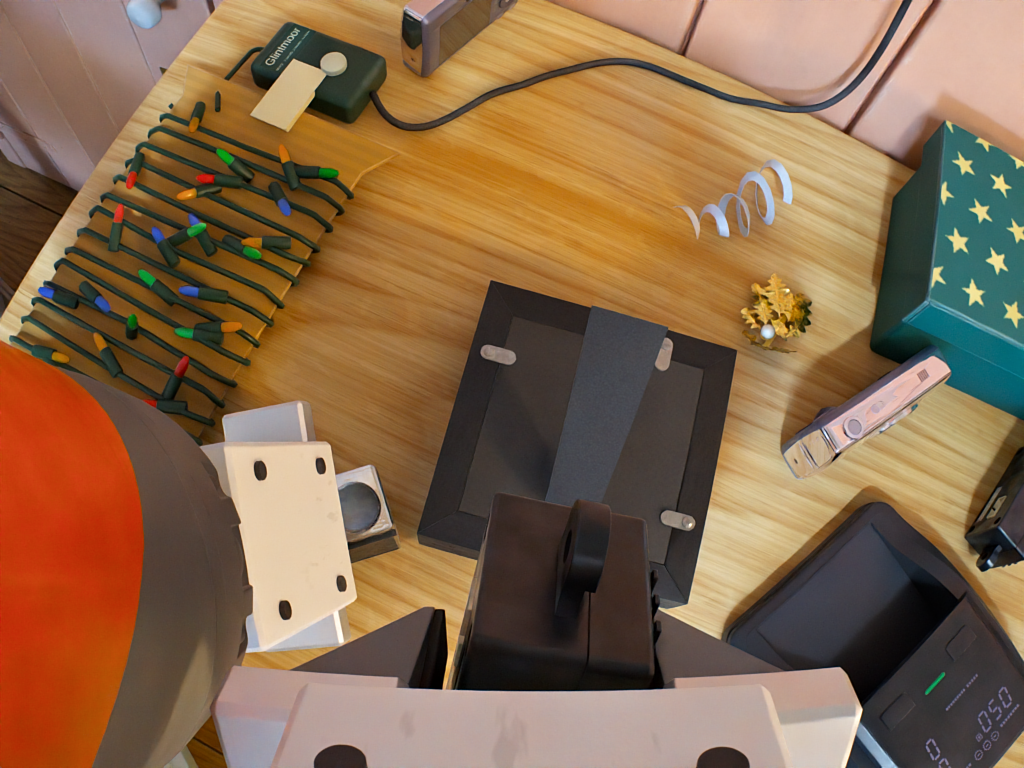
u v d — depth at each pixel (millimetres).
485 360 404
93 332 400
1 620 84
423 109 488
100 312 414
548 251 465
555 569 136
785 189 462
